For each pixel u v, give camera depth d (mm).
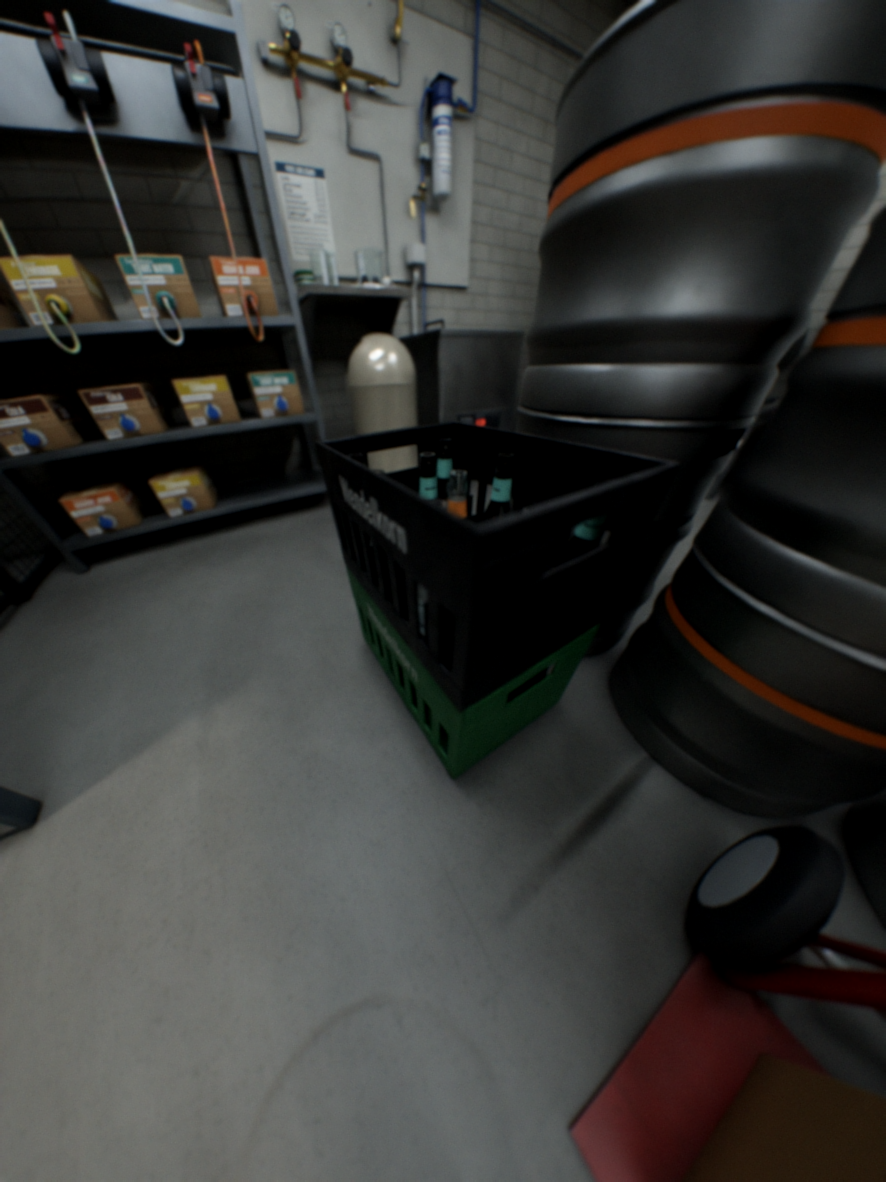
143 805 497
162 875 420
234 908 392
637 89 248
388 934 370
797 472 288
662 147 259
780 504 299
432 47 1042
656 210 284
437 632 316
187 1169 232
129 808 493
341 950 359
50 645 827
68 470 1240
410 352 1486
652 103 246
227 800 503
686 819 451
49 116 599
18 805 455
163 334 895
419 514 251
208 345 1261
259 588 1013
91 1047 289
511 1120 256
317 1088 275
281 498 1413
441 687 370
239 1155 240
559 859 424
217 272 926
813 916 238
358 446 499
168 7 587
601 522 342
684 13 207
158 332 961
